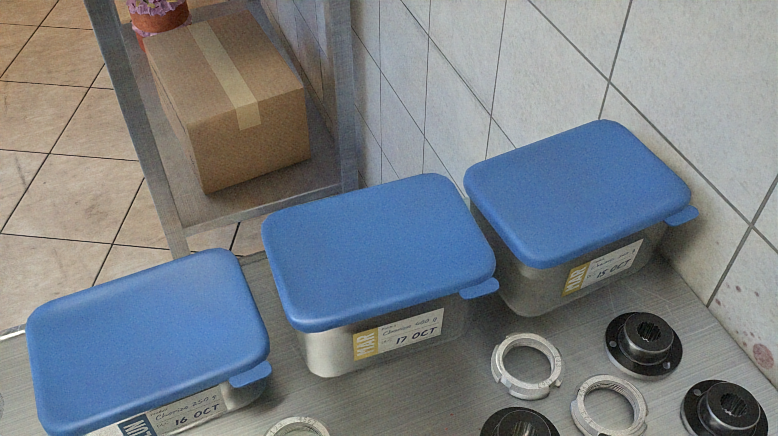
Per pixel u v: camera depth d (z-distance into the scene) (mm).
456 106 1088
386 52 1319
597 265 623
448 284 553
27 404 598
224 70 1613
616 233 587
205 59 1641
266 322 650
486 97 982
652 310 656
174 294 582
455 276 557
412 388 606
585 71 746
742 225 599
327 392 604
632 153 650
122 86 1284
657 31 627
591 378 598
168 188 1485
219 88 1572
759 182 568
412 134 1315
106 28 1199
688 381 609
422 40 1139
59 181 2038
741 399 571
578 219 598
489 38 924
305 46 1924
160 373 535
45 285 1800
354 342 574
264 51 1659
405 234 589
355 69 1541
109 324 563
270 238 583
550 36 789
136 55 2005
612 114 724
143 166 1422
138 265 1840
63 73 2363
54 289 1792
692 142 626
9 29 2529
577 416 579
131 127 1350
